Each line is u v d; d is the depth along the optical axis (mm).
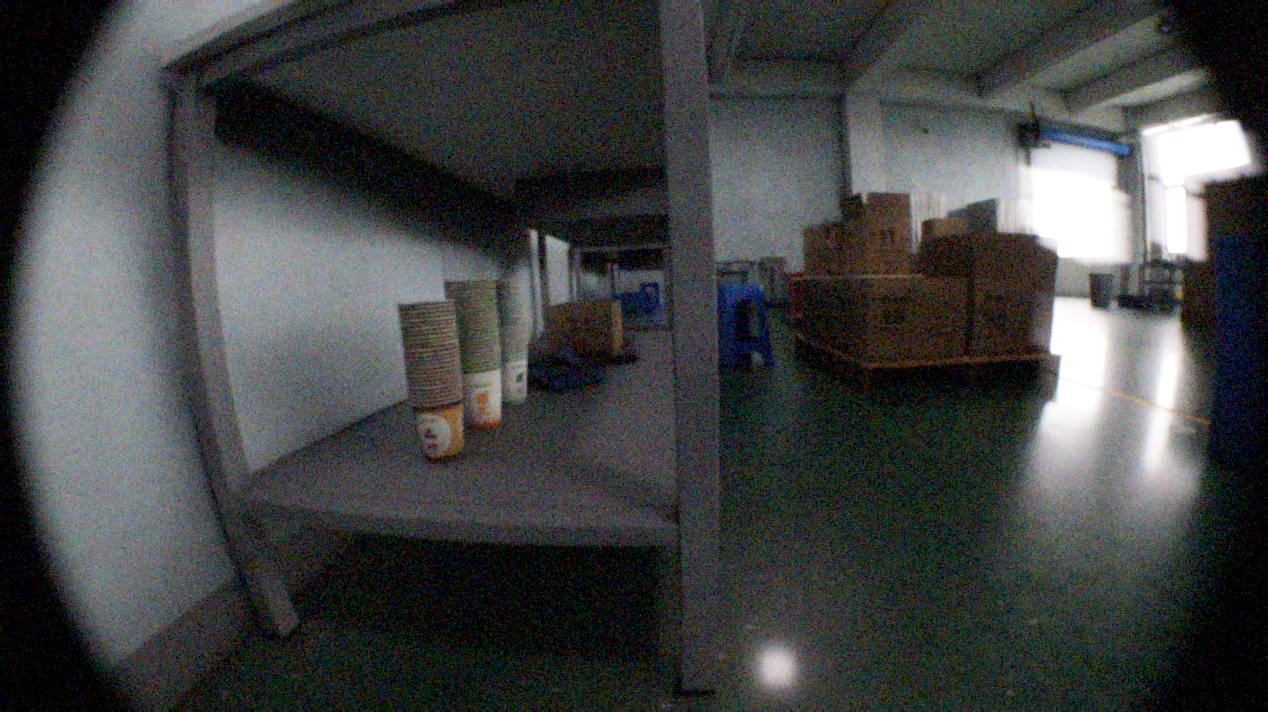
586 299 3598
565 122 819
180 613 383
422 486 510
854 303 1848
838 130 7253
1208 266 3000
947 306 1707
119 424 347
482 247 1519
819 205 7491
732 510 894
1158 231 6293
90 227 306
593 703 446
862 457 1105
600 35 509
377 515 435
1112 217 7241
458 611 604
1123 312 4703
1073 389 1493
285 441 632
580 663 510
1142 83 4603
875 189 7097
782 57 6796
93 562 282
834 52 6489
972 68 6369
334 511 438
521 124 809
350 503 458
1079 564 540
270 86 486
